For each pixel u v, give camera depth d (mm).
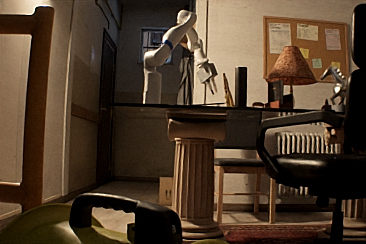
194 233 2344
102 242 732
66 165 4000
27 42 2860
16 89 2710
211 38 3983
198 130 2313
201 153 2427
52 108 3559
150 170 7059
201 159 2423
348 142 1567
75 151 4432
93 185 5366
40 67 1546
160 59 2427
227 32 3986
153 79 2423
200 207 2404
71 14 3983
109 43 6228
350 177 1638
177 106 2089
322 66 3959
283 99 2499
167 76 7138
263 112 2315
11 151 2658
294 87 3959
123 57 7156
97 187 5587
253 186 3912
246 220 3390
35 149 1532
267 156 1963
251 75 3965
